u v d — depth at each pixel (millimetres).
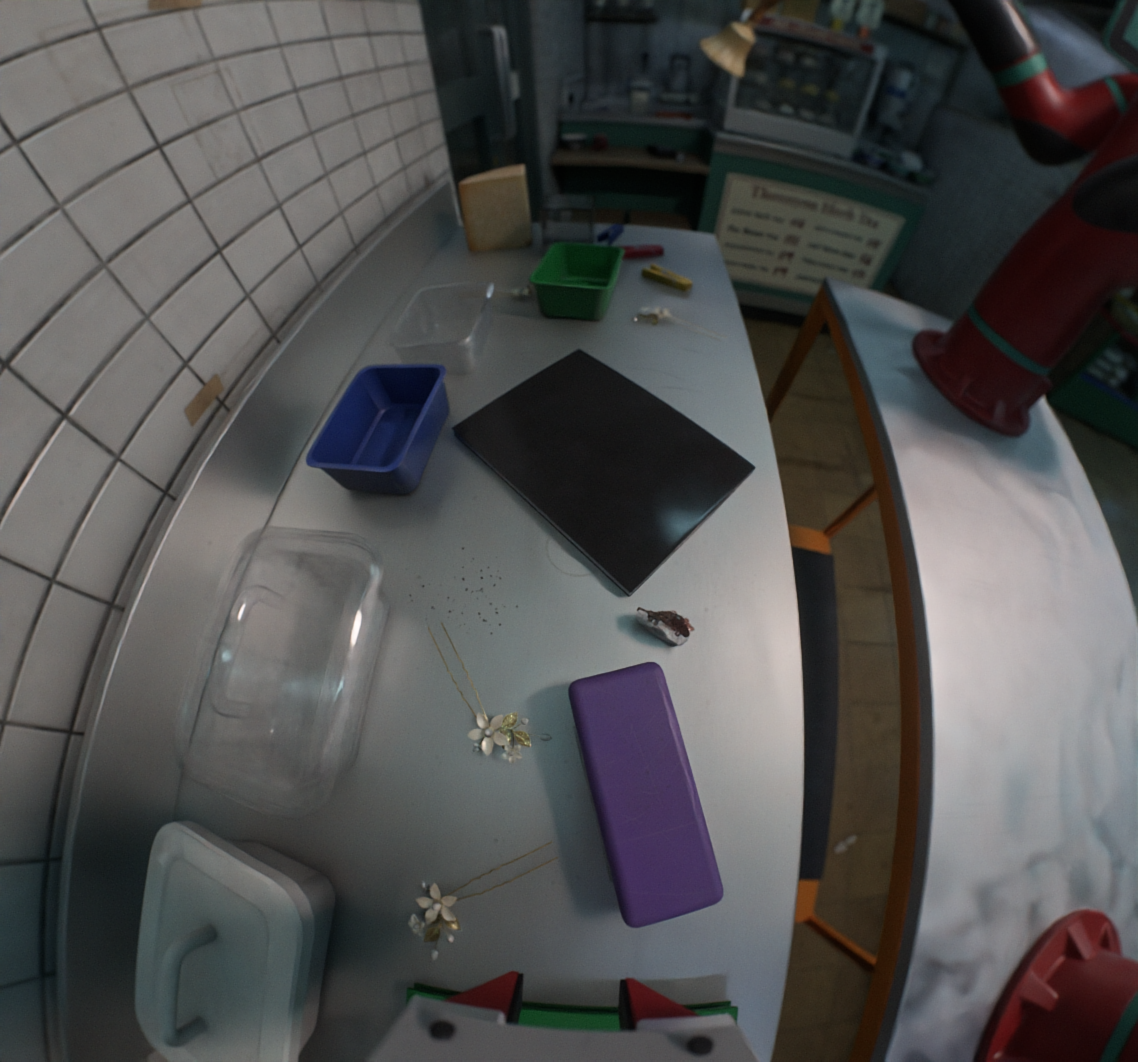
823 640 853
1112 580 250
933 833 184
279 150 236
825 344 1741
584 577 291
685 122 1167
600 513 302
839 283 473
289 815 217
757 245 1429
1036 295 225
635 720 215
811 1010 627
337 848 209
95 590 179
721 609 277
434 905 188
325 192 315
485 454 331
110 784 159
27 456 123
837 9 540
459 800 226
